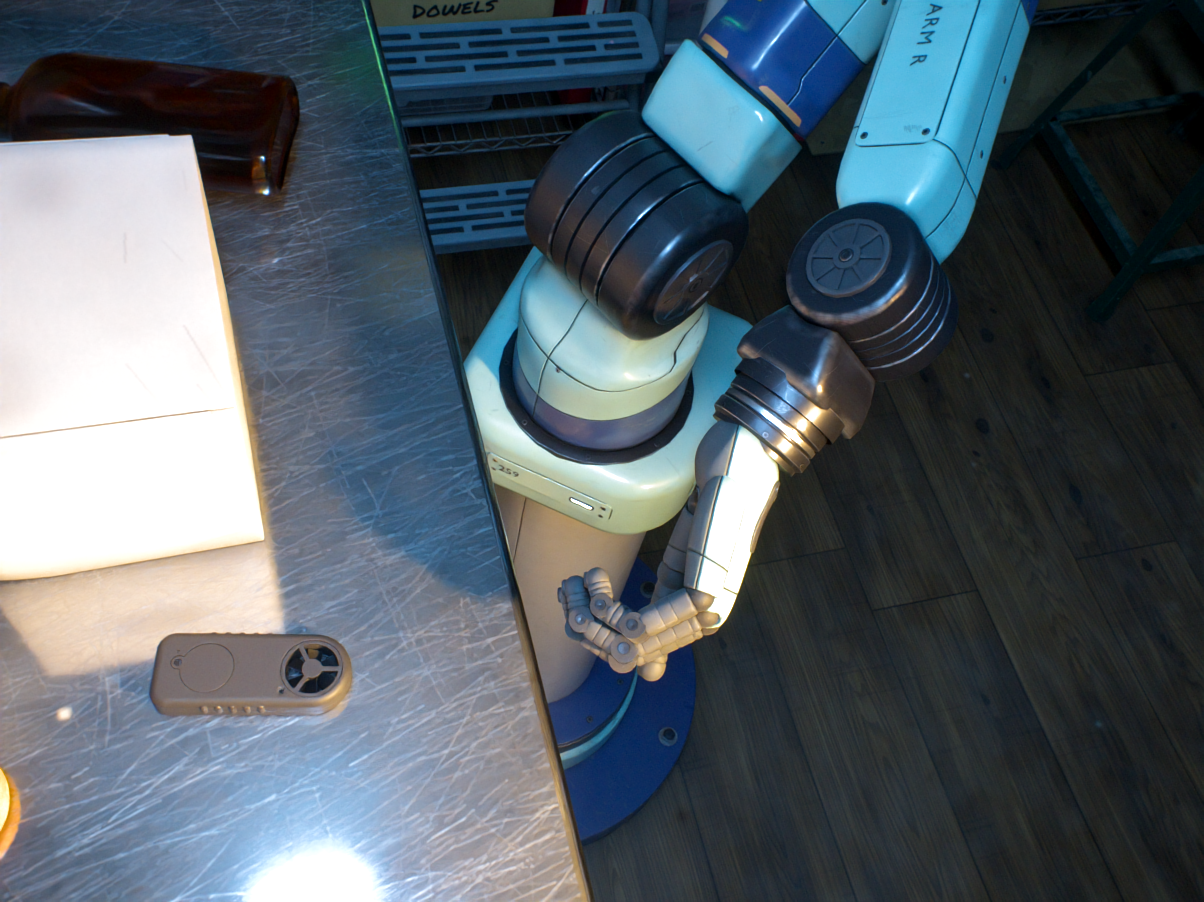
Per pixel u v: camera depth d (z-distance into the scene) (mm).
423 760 680
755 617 1779
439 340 826
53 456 599
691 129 781
